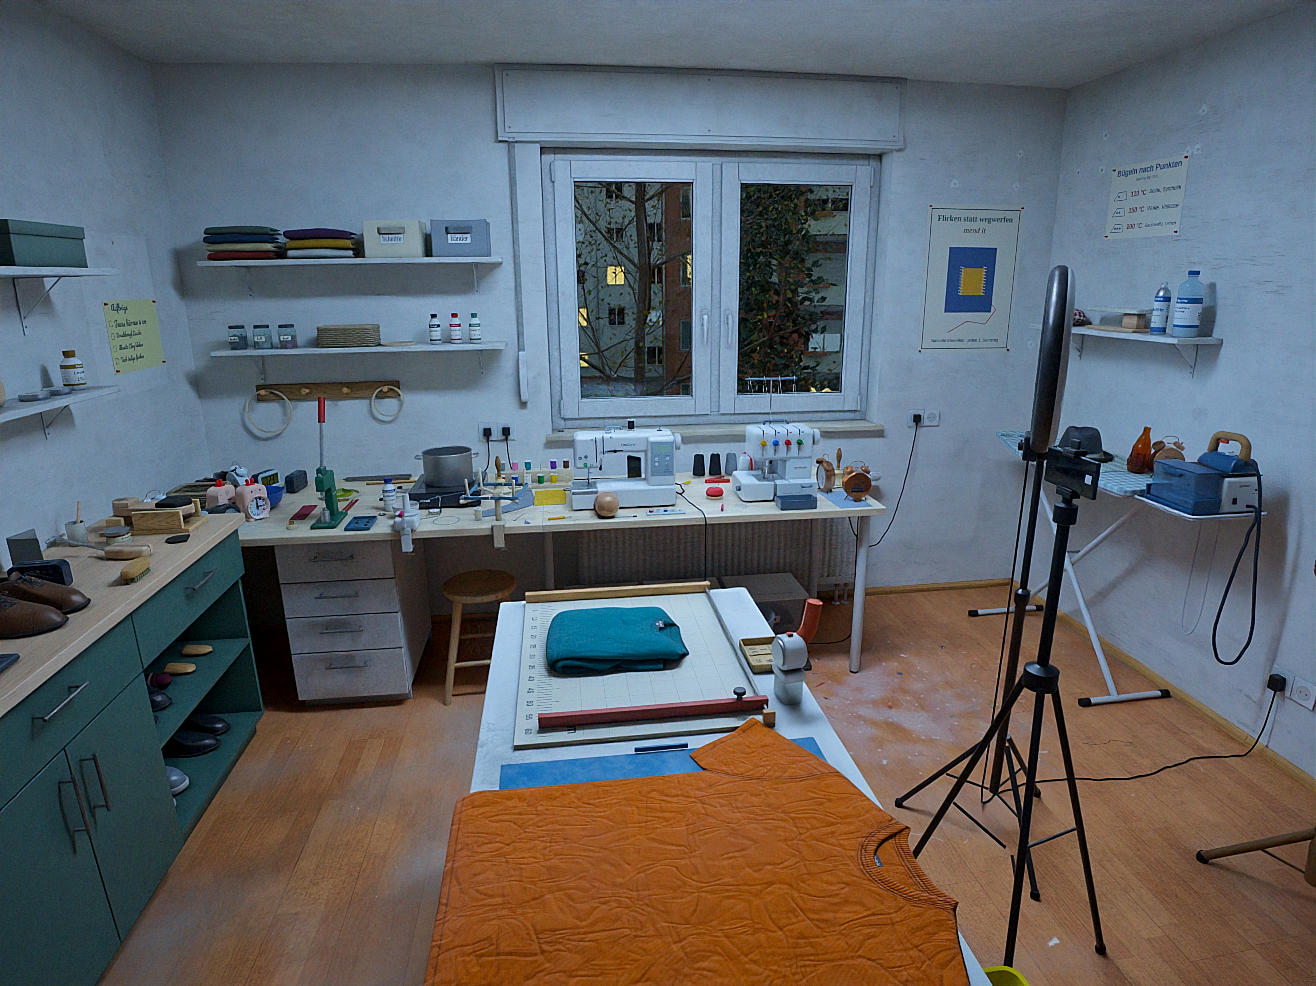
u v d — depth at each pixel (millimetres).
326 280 3181
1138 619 3141
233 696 2687
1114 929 1870
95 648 1724
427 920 1929
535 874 1062
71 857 1585
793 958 928
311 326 3221
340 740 2708
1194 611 2844
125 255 2681
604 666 1618
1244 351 2576
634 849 1116
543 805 1213
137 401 2736
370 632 2825
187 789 2280
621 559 3581
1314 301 2309
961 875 2066
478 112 3091
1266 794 2354
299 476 3215
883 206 3502
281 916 1933
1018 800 2061
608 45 2815
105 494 2514
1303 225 2329
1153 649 3061
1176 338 2647
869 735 2728
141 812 1870
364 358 3288
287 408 3297
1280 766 2474
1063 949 1818
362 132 3049
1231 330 2625
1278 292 2433
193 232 3055
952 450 3809
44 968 1469
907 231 3478
